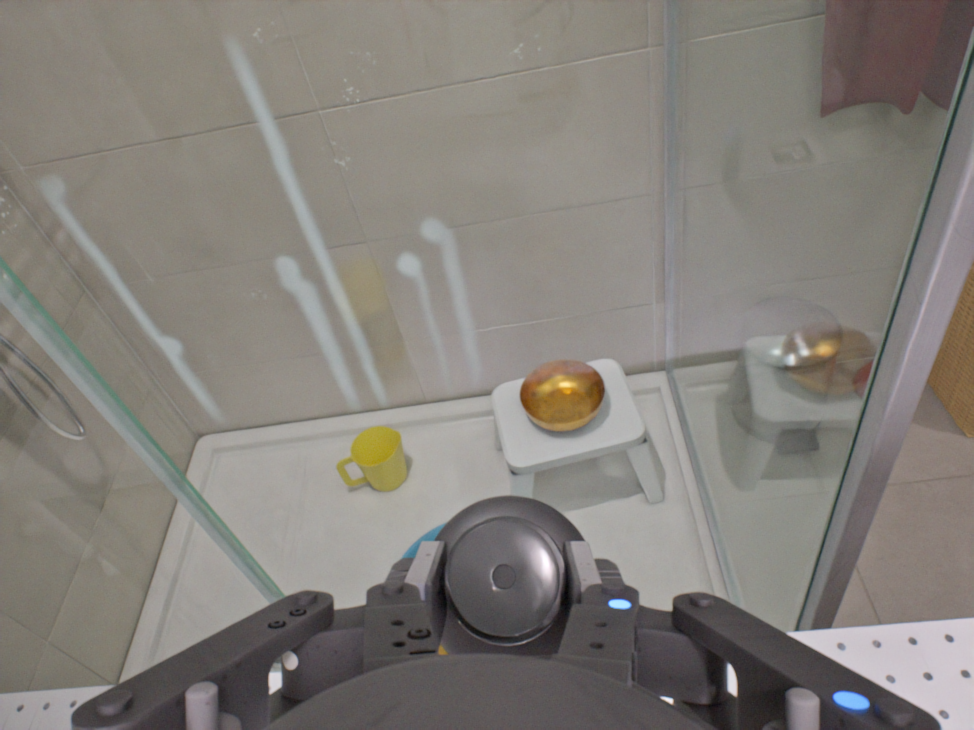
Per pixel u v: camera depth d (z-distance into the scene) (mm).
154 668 125
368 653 119
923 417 1669
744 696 131
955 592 1389
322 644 151
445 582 188
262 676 135
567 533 216
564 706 65
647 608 162
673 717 71
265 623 144
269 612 150
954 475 1556
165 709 114
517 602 176
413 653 116
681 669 149
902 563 1446
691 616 146
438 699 65
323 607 152
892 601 1399
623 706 68
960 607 1369
